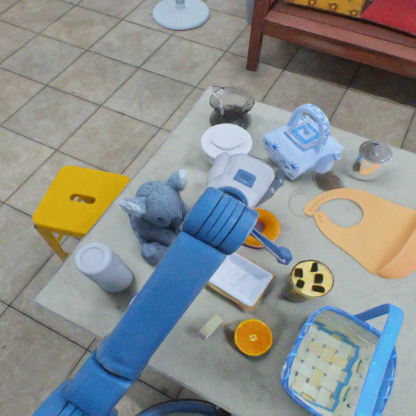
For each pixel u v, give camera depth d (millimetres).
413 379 640
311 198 831
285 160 781
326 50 1770
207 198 422
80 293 723
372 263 747
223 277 712
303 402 518
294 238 780
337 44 1715
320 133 714
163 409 1133
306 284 611
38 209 1146
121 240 781
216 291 723
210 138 802
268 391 632
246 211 431
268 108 975
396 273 726
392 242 771
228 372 648
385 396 530
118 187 1187
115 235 787
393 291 720
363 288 723
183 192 842
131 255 764
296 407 620
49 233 1177
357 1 1748
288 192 840
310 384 633
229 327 688
